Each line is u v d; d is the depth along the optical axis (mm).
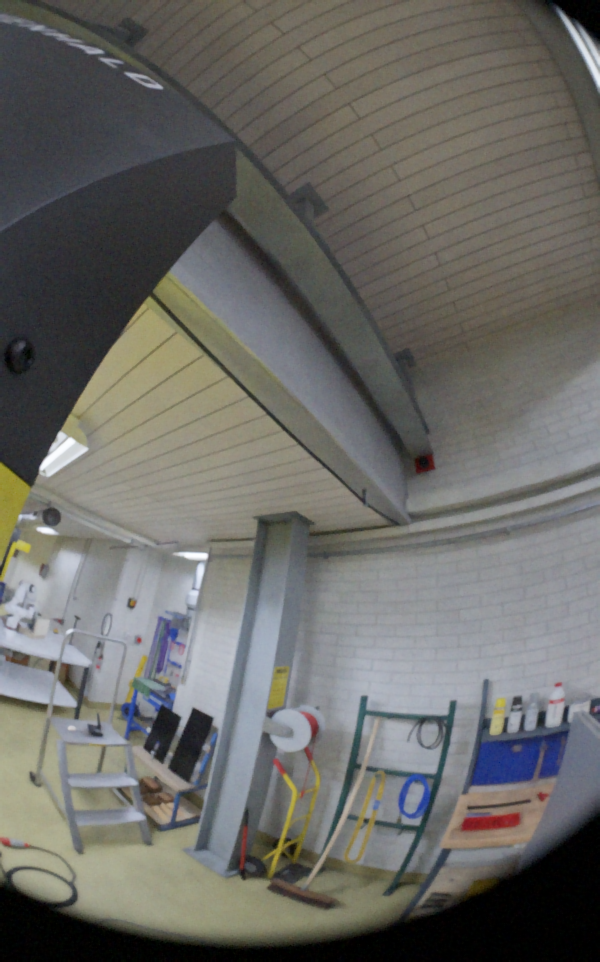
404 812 541
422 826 428
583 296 1320
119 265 109
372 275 1844
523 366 1684
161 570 4287
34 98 60
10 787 594
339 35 610
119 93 107
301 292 1363
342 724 1247
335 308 1174
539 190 939
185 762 1319
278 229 941
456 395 2019
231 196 254
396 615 1511
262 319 972
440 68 606
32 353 71
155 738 1585
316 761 1141
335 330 1264
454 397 2024
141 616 3776
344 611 1746
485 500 1471
